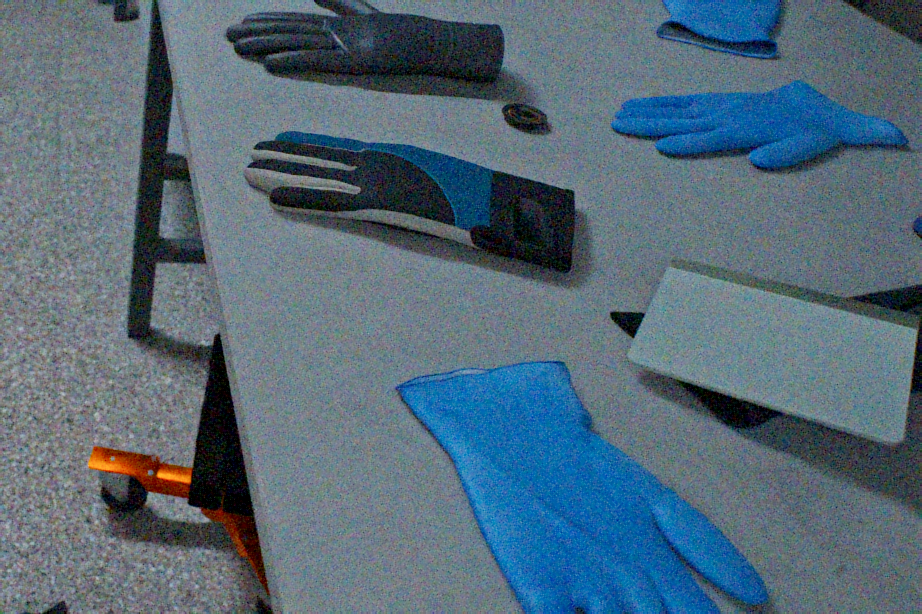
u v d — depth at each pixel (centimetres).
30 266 191.9
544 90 92.0
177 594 135.6
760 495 53.1
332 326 60.8
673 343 60.3
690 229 74.3
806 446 56.5
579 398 57.7
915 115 94.0
